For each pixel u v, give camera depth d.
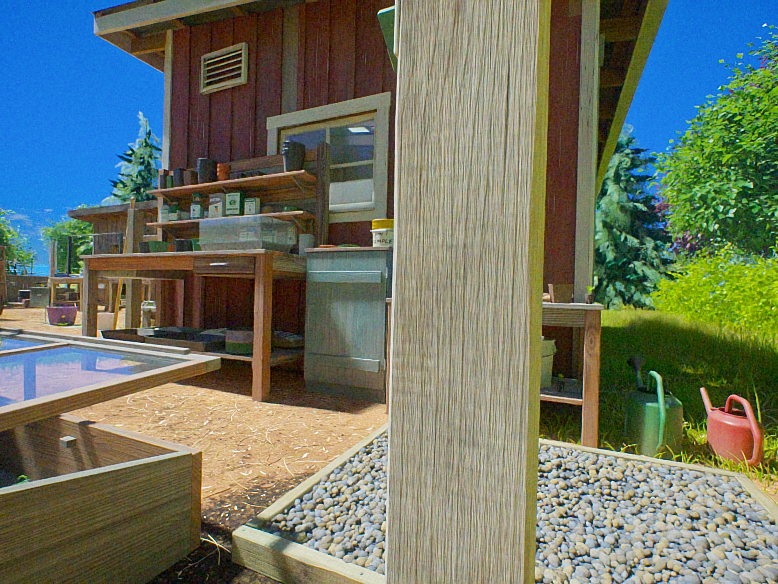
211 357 0.964
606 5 2.581
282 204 2.881
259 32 3.093
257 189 2.984
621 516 1.102
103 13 3.485
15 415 0.603
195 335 2.913
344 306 2.283
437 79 0.231
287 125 2.948
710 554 0.852
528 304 0.209
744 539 0.921
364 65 2.693
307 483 1.120
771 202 8.690
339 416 1.939
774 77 10.170
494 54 0.217
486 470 0.218
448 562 0.227
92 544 0.717
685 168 10.374
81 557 0.701
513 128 0.212
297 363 2.908
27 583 0.630
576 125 2.136
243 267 2.222
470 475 0.222
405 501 0.239
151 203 10.661
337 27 2.788
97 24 3.501
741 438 1.438
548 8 0.252
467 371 0.223
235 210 2.913
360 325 2.237
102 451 1.055
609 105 3.738
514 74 0.212
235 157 3.192
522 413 0.210
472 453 0.221
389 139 2.609
